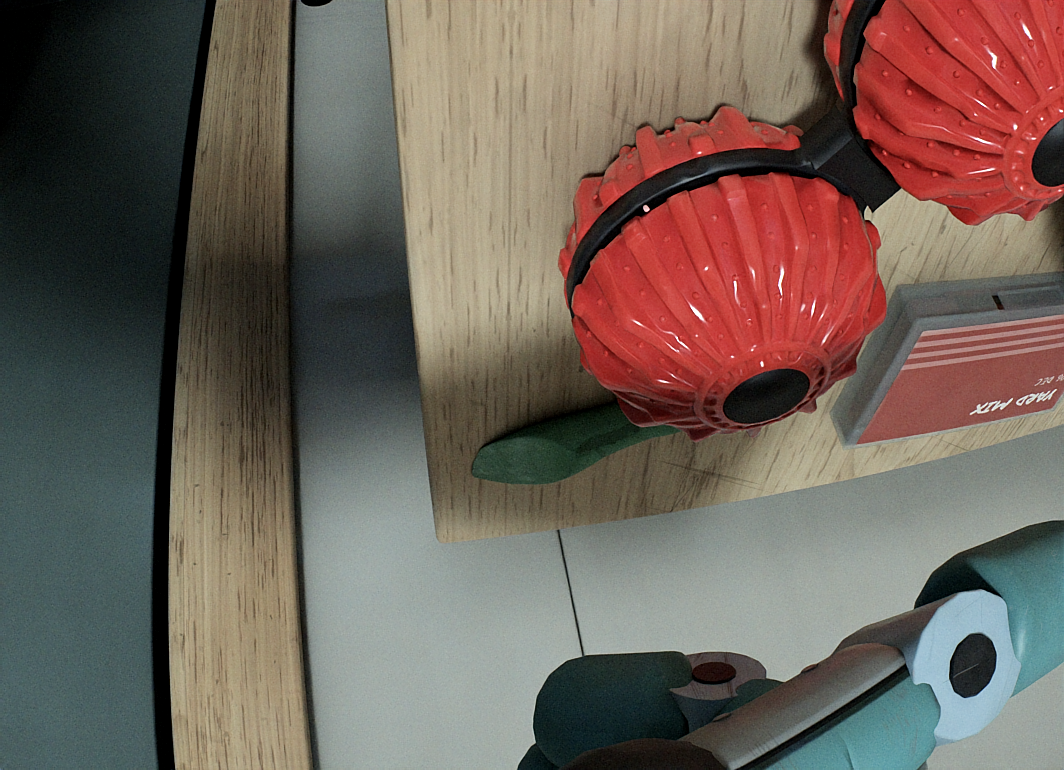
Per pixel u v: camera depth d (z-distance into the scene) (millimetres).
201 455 453
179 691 369
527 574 425
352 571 425
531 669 393
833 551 426
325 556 430
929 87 177
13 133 639
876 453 393
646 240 212
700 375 212
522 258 278
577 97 241
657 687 141
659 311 211
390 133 629
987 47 167
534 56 231
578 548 433
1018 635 96
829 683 93
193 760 347
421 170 251
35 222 578
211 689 371
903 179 199
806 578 417
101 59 695
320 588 419
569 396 328
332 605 413
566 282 241
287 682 375
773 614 406
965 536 425
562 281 287
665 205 214
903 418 341
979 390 338
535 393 324
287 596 404
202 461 450
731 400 215
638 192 220
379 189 594
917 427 348
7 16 746
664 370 216
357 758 363
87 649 391
